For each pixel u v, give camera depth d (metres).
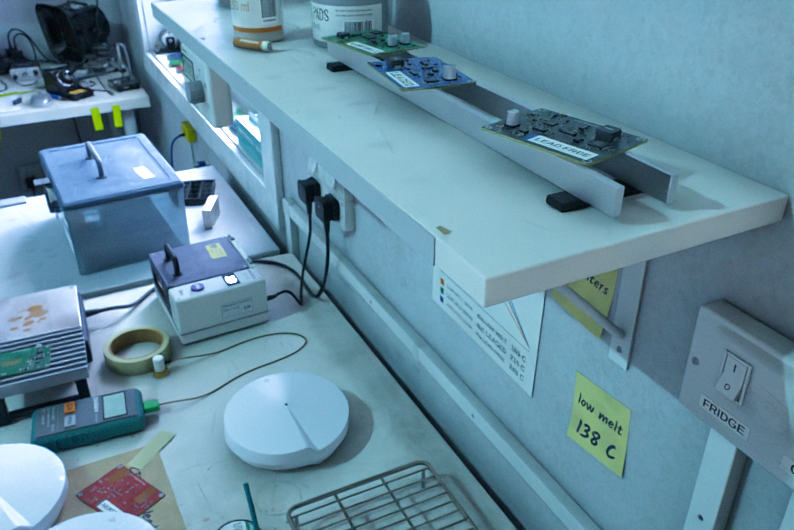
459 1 0.732
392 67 0.611
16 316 1.088
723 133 0.488
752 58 0.456
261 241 1.432
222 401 1.022
